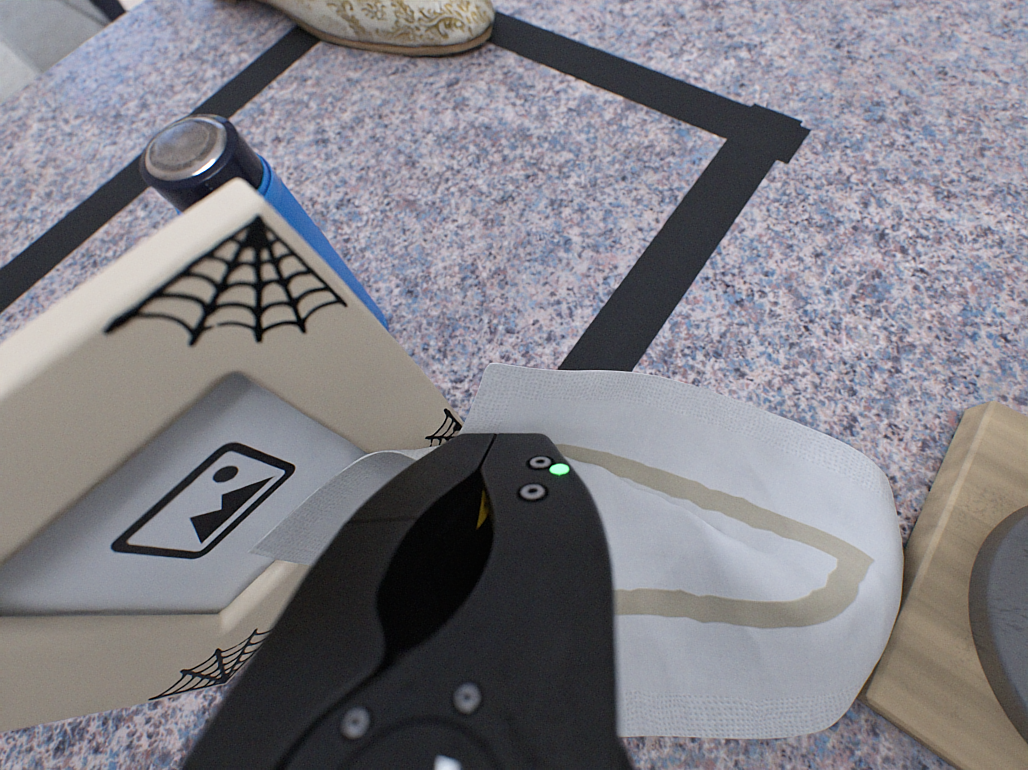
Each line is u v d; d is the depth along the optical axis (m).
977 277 0.222
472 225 0.261
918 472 0.192
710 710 0.163
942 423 0.198
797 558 0.168
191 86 0.329
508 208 0.263
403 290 0.249
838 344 0.215
